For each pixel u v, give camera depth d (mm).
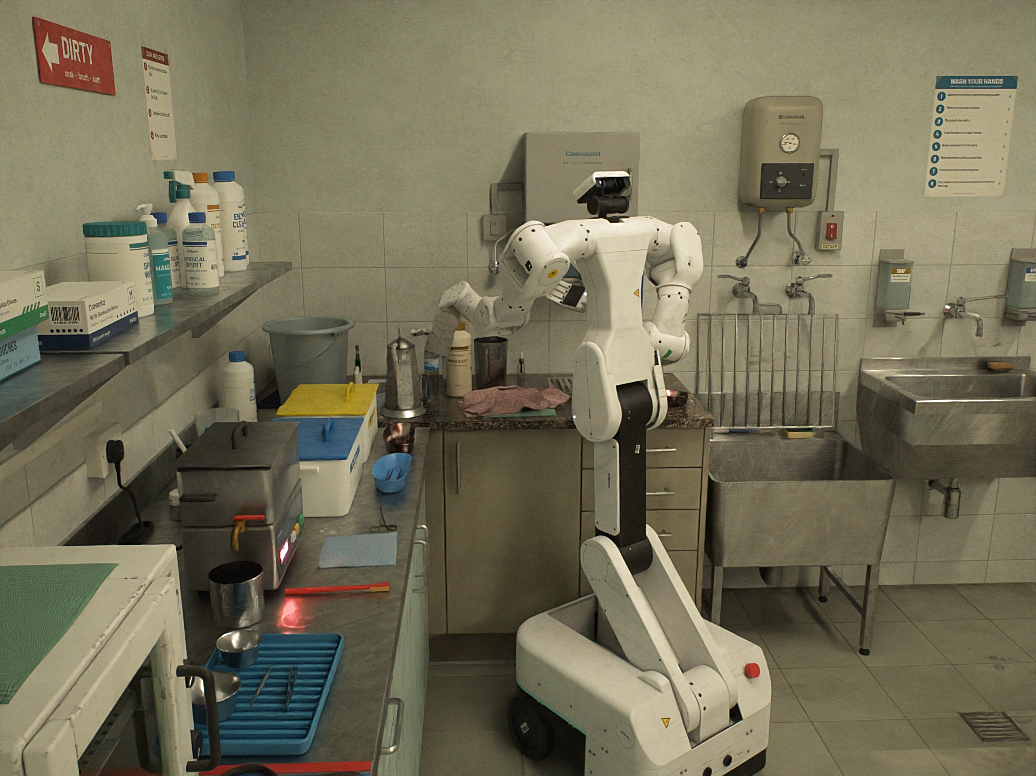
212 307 1783
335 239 3239
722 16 3116
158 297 1774
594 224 2271
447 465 2849
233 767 1189
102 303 1422
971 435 3038
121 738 1006
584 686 2314
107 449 1805
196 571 1635
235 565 1606
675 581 2459
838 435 3440
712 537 3020
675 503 2914
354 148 3170
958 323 3416
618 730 2227
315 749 1227
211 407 2595
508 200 3237
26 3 1578
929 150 3258
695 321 3370
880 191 3287
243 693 1345
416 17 3074
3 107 1498
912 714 2814
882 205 3300
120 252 1596
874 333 3411
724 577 3633
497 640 3079
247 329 3050
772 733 2721
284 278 3265
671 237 2410
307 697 1325
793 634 3290
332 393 2524
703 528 2940
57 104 1691
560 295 2890
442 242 3258
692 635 2420
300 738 1244
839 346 3418
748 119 3088
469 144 3184
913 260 3349
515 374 3378
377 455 2450
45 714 731
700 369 3416
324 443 2078
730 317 3372
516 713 2612
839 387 3458
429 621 2979
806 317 3384
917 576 3669
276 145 3157
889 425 3198
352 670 1417
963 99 3219
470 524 2901
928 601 3536
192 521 1612
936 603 3520
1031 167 3289
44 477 1614
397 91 3130
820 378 3445
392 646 1487
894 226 3315
